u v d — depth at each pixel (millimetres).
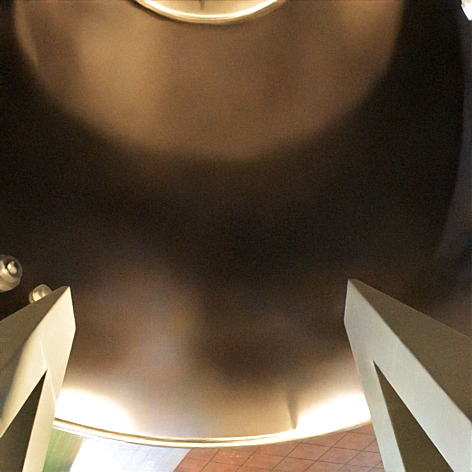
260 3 403
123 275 297
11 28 283
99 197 313
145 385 271
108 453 858
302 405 262
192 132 357
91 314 280
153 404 266
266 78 373
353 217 296
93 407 257
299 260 301
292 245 307
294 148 337
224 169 342
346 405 254
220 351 284
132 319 287
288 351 279
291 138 341
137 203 322
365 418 248
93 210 307
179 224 321
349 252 289
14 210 274
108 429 254
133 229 313
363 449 2888
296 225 312
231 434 261
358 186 301
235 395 271
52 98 314
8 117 281
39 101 304
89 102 335
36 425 112
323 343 274
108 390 264
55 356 123
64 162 307
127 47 374
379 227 283
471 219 238
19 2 287
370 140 304
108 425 255
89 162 319
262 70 378
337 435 2776
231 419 265
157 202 326
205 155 348
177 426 262
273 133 348
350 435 2781
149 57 380
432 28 256
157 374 275
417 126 276
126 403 263
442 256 250
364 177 300
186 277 305
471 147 238
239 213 325
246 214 324
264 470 3021
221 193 334
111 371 269
